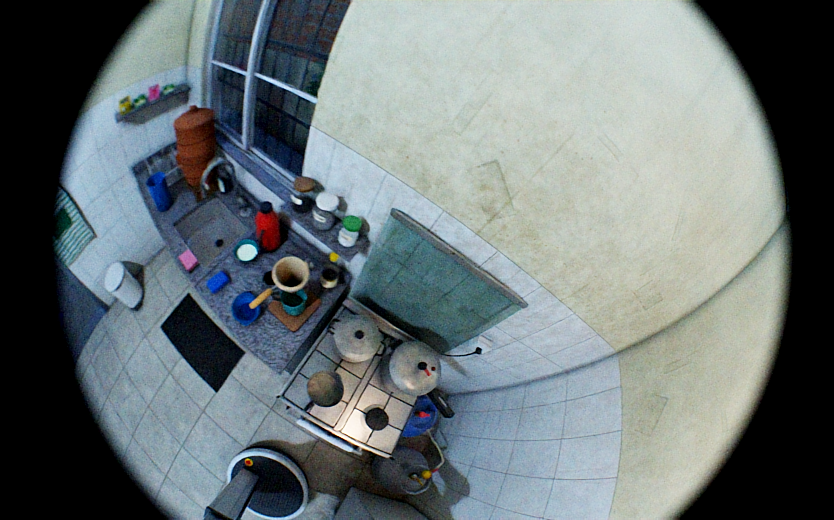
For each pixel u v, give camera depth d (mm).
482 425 1126
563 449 577
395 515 632
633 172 339
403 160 567
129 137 383
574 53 254
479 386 1353
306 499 616
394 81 434
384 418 724
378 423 701
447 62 370
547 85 326
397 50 379
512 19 257
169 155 765
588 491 318
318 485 837
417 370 738
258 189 910
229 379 1003
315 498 752
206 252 865
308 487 742
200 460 484
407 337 964
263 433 910
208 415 749
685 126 197
